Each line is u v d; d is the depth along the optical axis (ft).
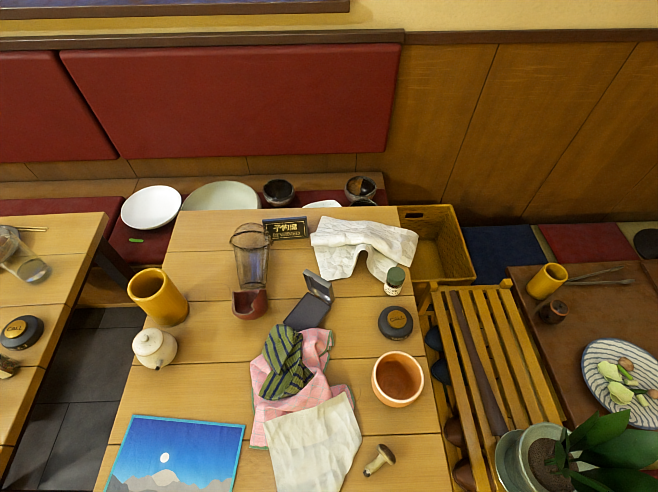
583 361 3.364
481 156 4.663
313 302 2.470
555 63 3.665
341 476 1.859
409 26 3.320
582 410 3.180
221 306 2.498
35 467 3.839
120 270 3.402
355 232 2.689
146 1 2.959
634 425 3.029
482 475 2.568
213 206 4.211
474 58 3.592
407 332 2.306
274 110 3.807
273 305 2.502
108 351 4.625
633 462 1.861
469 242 5.500
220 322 2.424
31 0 2.986
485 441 2.701
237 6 2.961
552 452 2.323
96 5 2.916
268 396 2.069
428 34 3.349
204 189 4.153
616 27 3.394
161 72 3.420
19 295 2.553
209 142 4.115
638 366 3.384
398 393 2.120
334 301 2.521
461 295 3.468
